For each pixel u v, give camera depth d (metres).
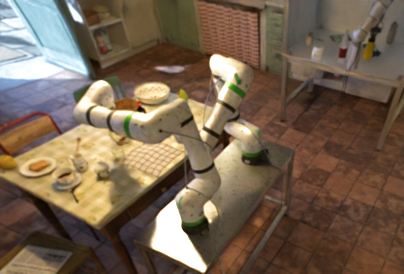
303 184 3.080
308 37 3.384
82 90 2.470
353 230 2.694
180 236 1.739
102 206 1.798
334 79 4.327
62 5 3.868
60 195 1.851
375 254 2.536
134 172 1.998
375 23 3.044
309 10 3.489
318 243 2.595
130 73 4.599
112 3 4.529
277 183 3.086
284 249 2.547
